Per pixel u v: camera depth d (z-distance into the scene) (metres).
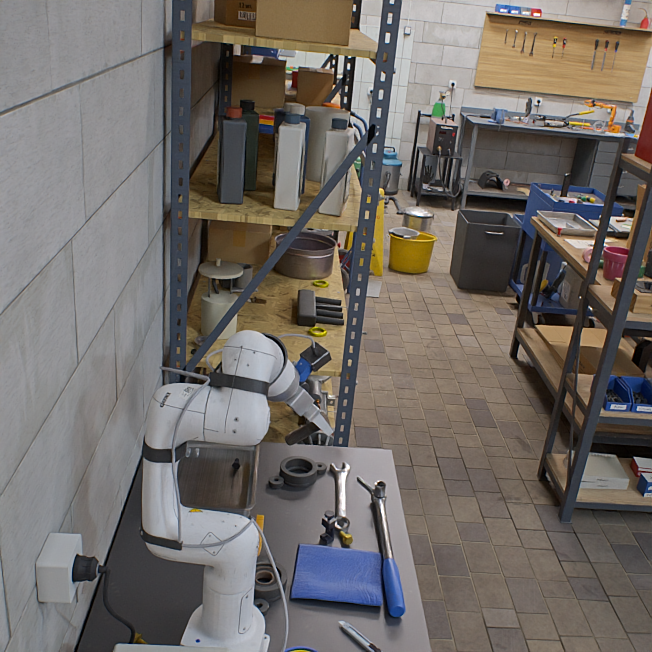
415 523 3.075
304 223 1.876
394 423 3.788
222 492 1.681
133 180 1.486
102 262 1.276
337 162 1.895
